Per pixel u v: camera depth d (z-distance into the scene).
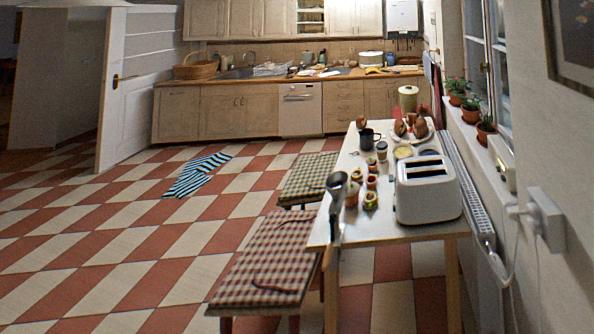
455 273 0.801
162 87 2.089
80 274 1.088
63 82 2.174
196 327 0.895
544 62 0.555
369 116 2.223
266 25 2.481
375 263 1.108
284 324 0.899
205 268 1.102
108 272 1.094
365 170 1.041
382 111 2.238
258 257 0.840
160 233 1.283
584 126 0.443
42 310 0.957
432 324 0.890
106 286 1.037
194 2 2.448
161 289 1.021
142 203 1.489
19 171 1.824
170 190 1.585
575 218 0.474
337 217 0.741
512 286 0.750
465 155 1.217
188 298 0.987
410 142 1.227
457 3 1.714
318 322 0.902
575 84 0.441
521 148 0.670
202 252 1.176
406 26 2.596
